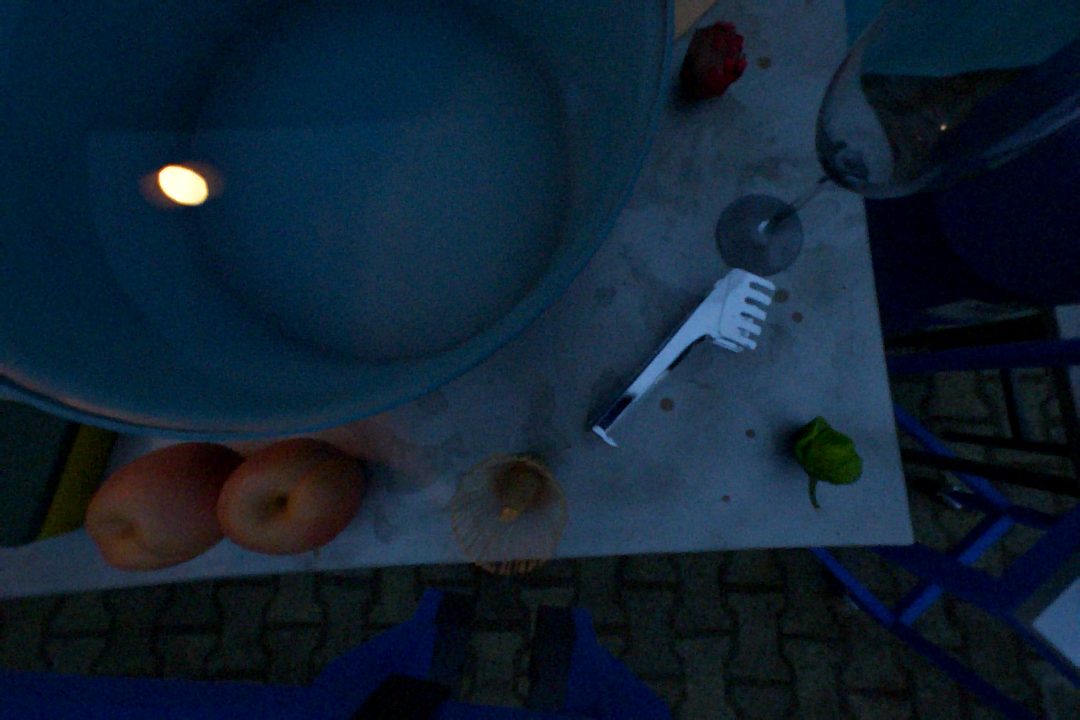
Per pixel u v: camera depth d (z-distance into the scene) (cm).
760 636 103.2
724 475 30.2
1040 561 36.2
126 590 110.3
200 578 31.0
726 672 102.9
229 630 108.2
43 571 31.4
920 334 78.4
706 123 32.9
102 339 19.5
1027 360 55.6
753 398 30.7
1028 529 103.6
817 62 33.0
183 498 24.8
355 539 30.8
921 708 100.6
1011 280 67.2
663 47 16.5
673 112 33.1
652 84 16.5
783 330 31.1
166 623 109.1
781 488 30.0
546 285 16.0
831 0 33.5
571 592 105.9
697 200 32.3
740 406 30.7
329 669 7.4
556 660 9.4
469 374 31.7
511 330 15.1
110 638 109.4
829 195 32.0
